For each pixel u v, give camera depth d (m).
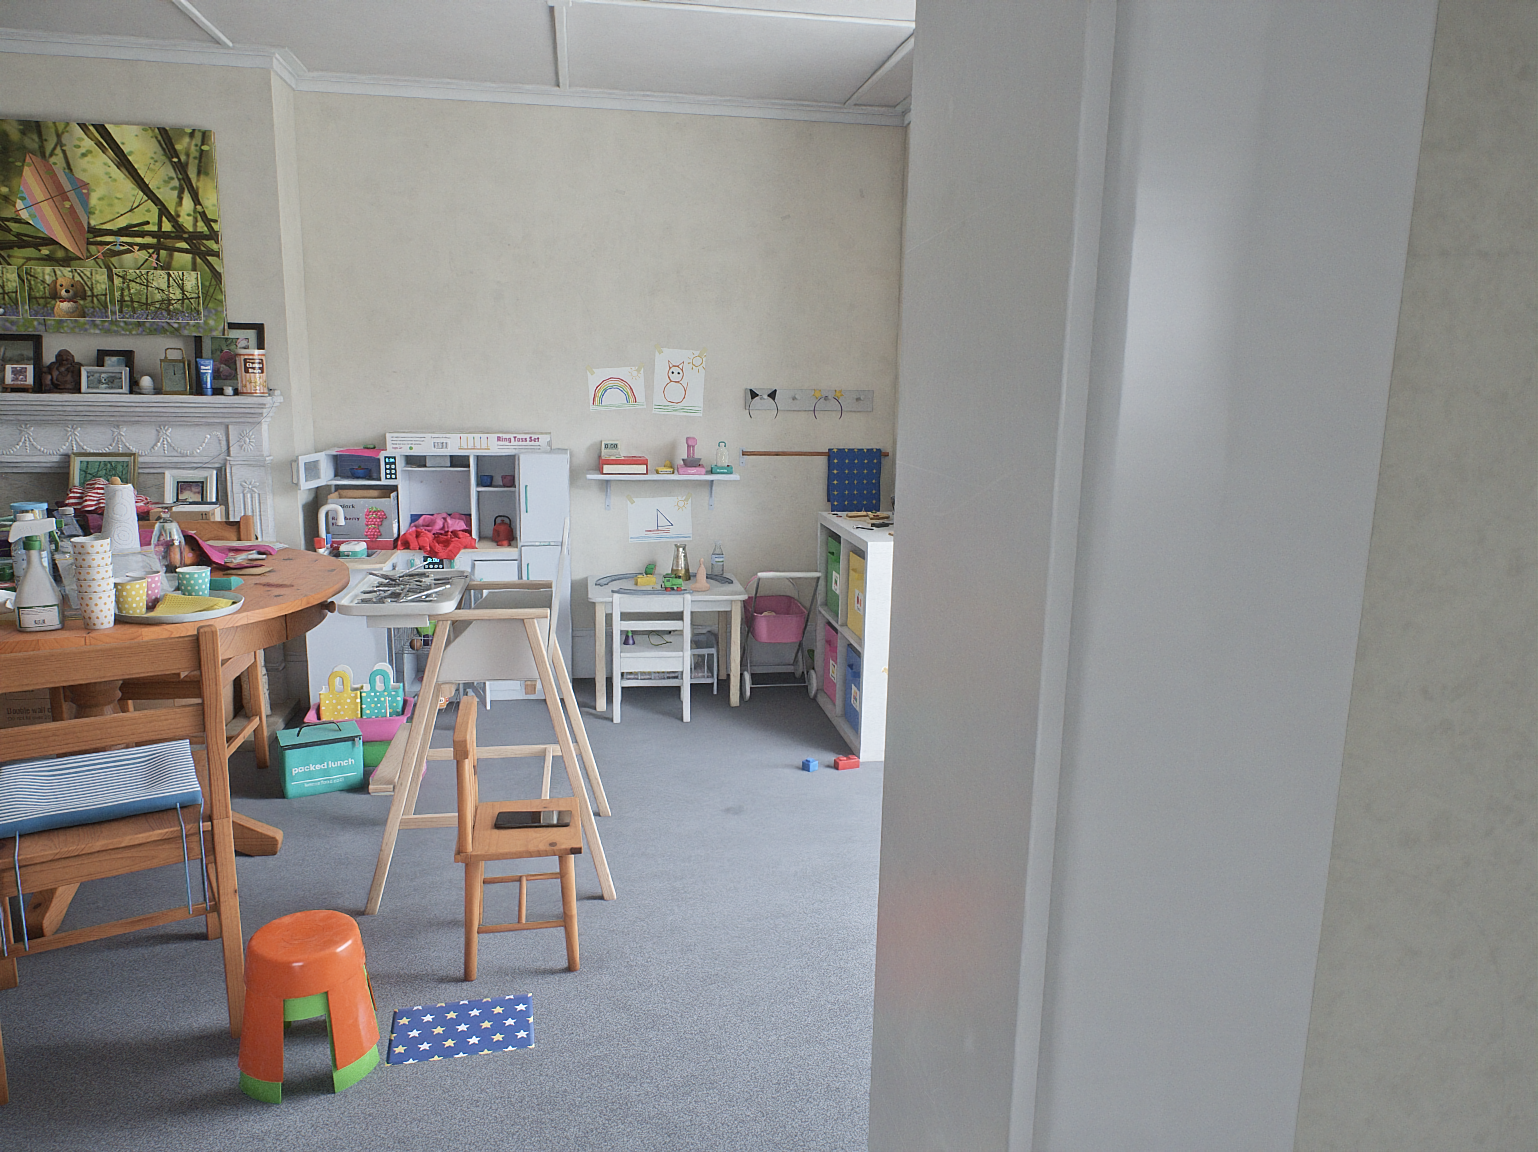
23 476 3.835
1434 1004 0.280
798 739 3.898
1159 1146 0.253
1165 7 0.208
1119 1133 0.253
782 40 3.501
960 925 0.297
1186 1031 0.248
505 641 2.636
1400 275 0.221
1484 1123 0.291
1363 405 0.225
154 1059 2.044
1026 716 0.251
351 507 4.037
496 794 3.344
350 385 4.258
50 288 3.707
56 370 3.684
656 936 2.523
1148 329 0.219
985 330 0.273
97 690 2.715
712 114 4.278
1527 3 0.232
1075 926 0.245
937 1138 0.320
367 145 4.105
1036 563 0.244
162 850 2.017
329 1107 1.921
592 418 4.440
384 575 2.793
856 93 4.093
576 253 4.307
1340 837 0.265
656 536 4.577
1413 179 0.217
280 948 1.955
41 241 3.677
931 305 0.315
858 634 3.811
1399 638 0.257
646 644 4.140
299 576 2.838
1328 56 0.209
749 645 4.721
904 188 4.459
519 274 4.286
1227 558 0.226
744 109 4.295
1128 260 0.217
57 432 3.787
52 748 1.873
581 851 2.311
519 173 4.215
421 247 4.206
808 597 4.743
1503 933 0.279
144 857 2.002
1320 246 0.217
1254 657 0.232
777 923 2.593
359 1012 1.996
